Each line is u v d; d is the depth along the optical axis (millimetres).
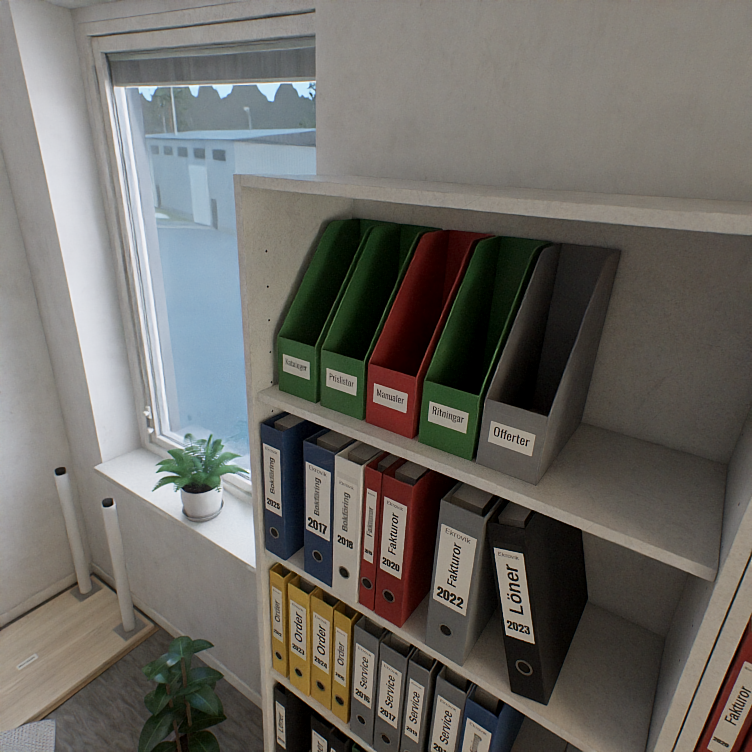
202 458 1917
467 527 792
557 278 878
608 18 760
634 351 853
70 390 2179
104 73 1738
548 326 911
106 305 2051
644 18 737
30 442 2224
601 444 864
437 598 875
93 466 2281
